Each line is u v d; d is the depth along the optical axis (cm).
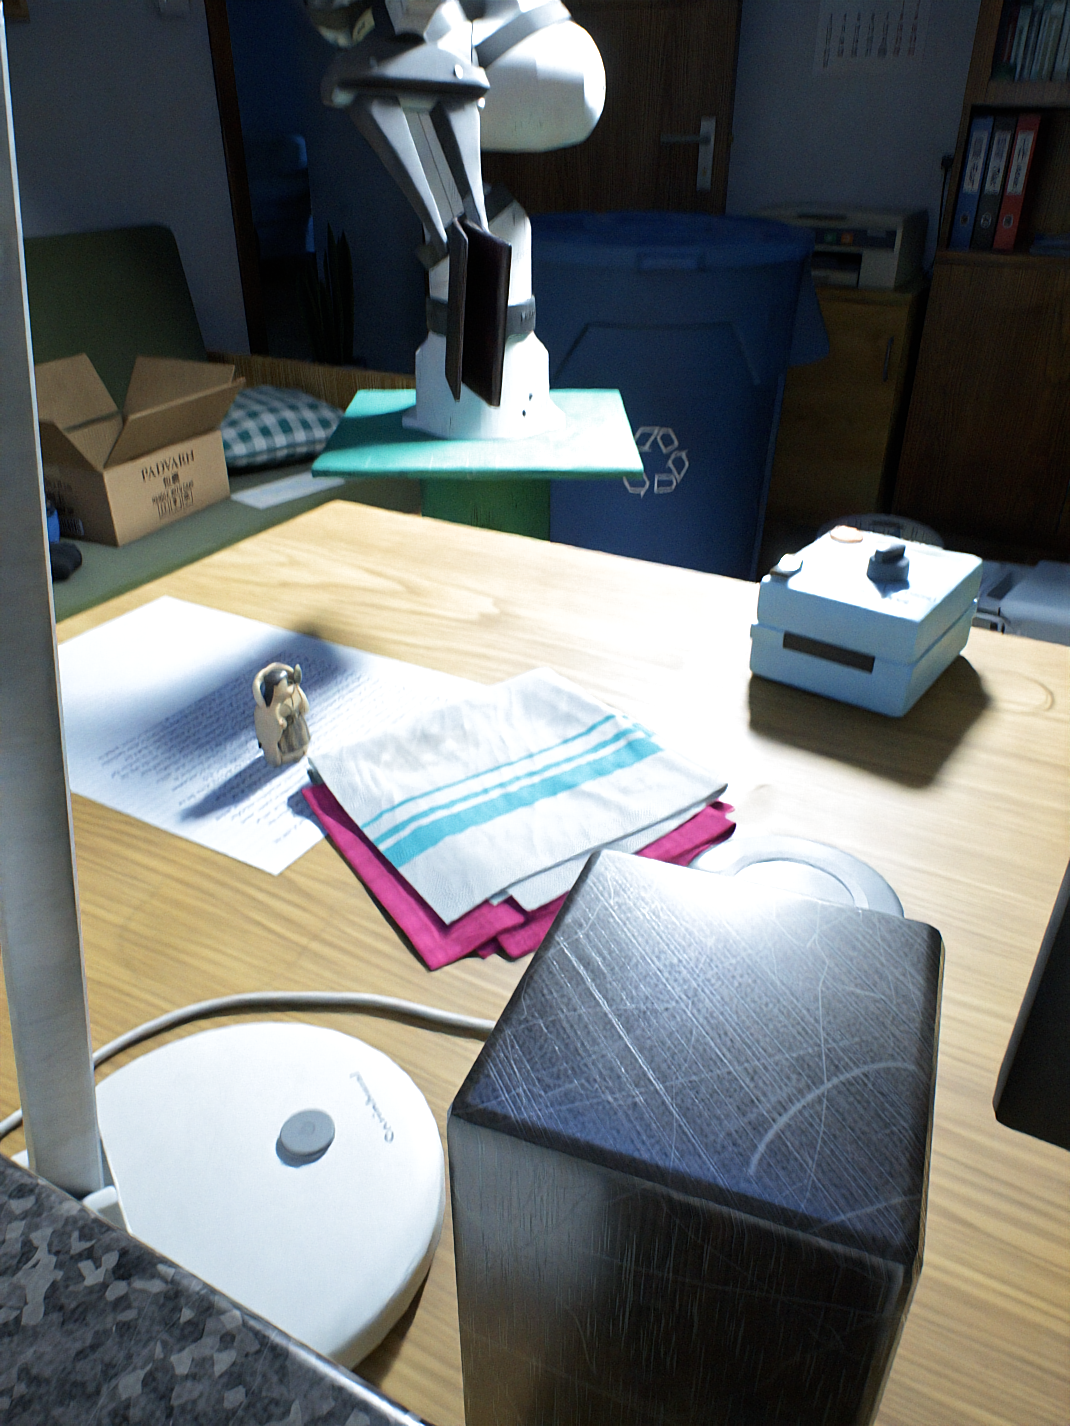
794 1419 19.6
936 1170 36.1
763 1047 20.4
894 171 297.8
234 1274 30.6
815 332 223.6
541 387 116.7
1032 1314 31.8
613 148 312.8
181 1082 36.6
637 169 312.2
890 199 301.4
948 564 65.9
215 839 52.2
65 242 212.4
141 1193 32.8
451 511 119.0
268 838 52.3
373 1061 37.6
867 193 303.5
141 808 54.5
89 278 217.4
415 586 80.2
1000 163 260.4
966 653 70.7
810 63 296.1
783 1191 17.7
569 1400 22.2
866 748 60.1
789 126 305.6
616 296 195.2
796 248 200.5
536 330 206.6
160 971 44.3
